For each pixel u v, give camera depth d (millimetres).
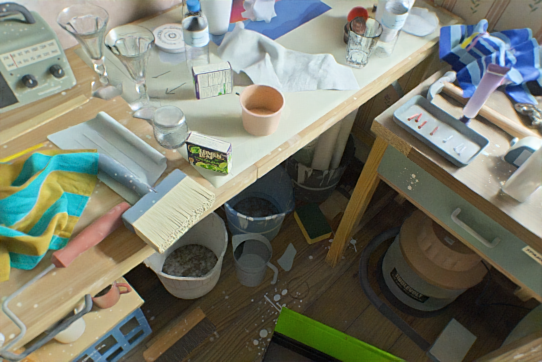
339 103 1009
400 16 1014
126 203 773
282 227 1722
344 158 1758
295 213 1725
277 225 1582
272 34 1136
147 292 1527
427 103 1010
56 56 882
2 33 826
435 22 1215
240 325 1485
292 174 1692
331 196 1808
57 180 817
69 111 924
